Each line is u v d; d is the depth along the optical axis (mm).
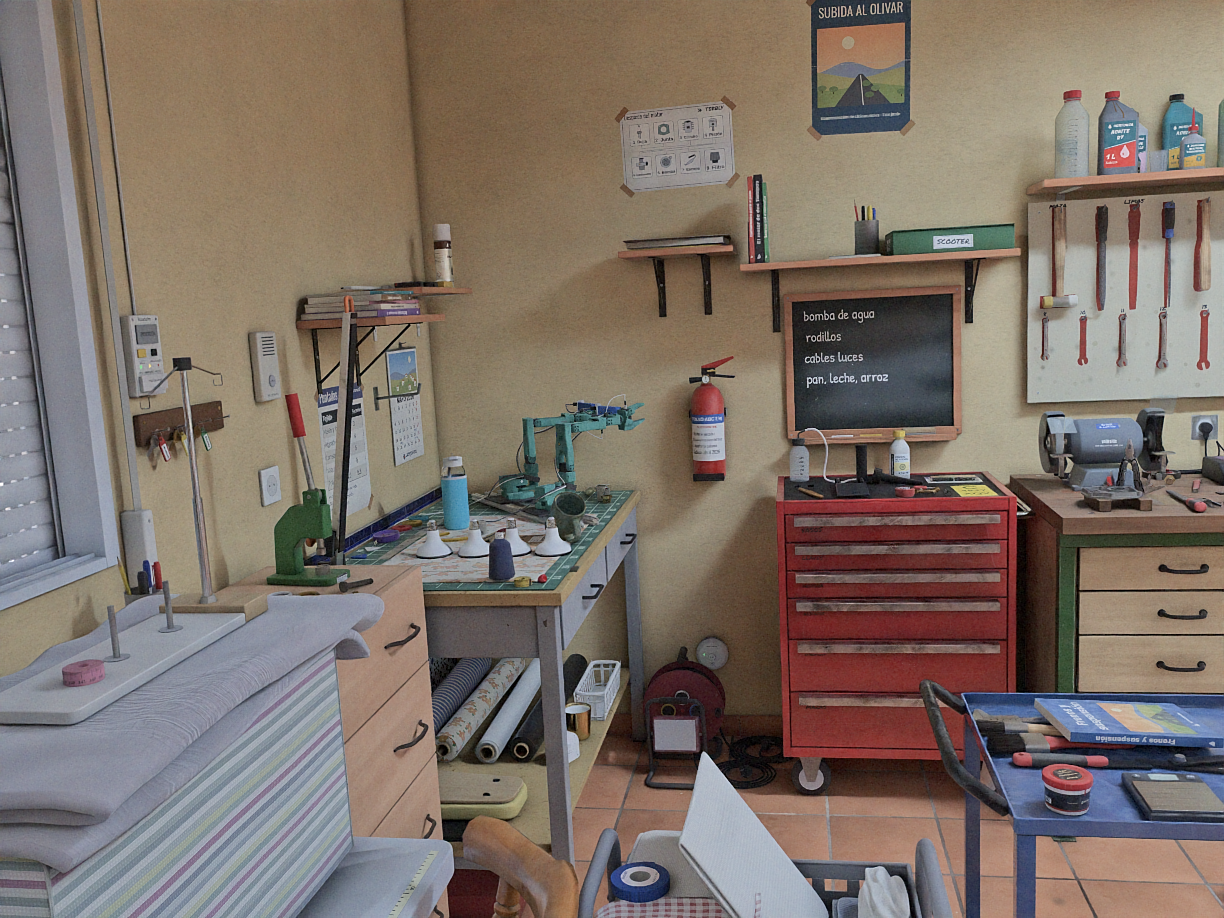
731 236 3436
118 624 1374
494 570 2434
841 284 3403
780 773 3379
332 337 2881
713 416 3419
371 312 2630
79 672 1095
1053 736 1703
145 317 2011
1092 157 3225
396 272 3363
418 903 1353
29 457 1846
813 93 3326
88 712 1045
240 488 2382
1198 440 3300
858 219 3206
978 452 3414
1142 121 3188
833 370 3440
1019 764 1597
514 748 2943
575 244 3522
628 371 3558
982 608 2970
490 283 3589
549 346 3589
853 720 3115
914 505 2990
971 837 1861
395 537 2963
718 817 1398
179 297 2164
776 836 2986
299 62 2729
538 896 1216
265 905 1261
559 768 2420
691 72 3377
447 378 3665
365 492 3071
